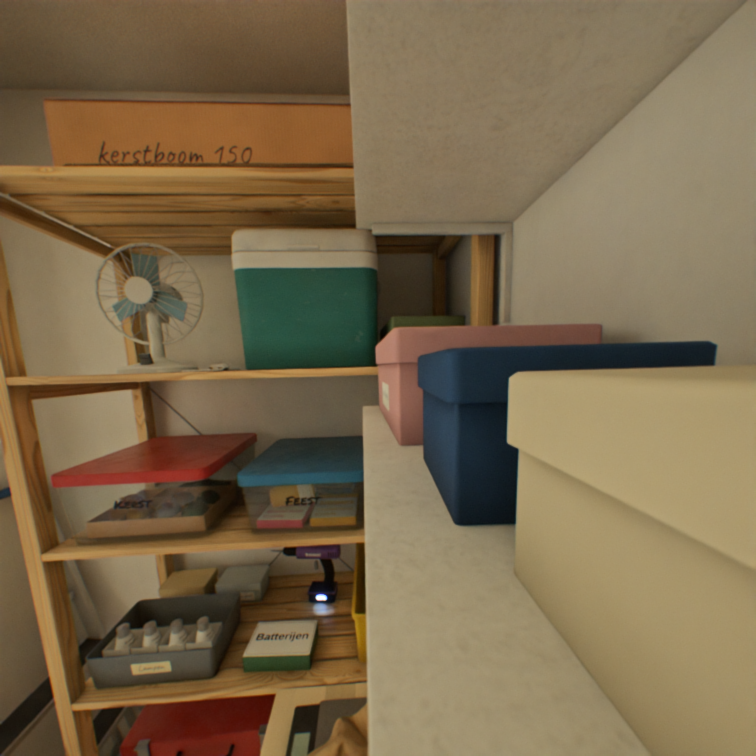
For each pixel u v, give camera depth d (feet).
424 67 0.924
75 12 2.426
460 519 0.541
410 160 1.344
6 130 3.110
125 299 2.692
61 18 2.465
